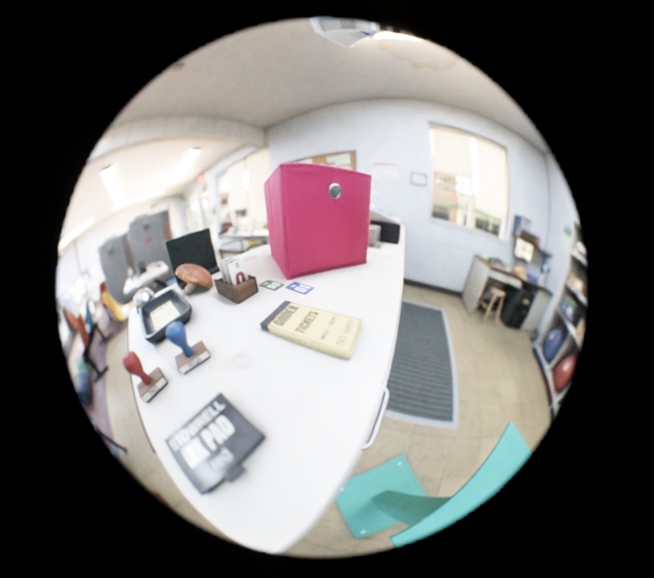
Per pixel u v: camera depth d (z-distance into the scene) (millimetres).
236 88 722
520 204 785
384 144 1572
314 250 395
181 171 2558
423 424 643
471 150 973
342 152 1883
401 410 773
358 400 140
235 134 1720
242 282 314
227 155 2878
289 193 303
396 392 901
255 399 138
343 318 247
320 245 397
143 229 1536
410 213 1889
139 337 176
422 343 1276
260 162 2651
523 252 964
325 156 2032
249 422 104
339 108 1488
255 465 74
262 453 87
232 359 184
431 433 568
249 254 644
